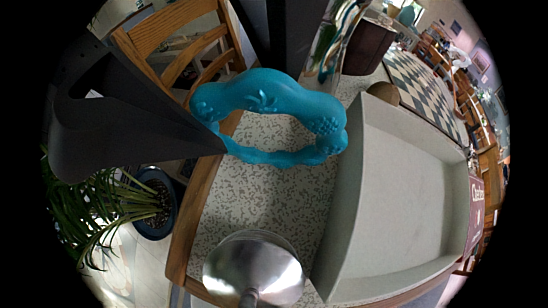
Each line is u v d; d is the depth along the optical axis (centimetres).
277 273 6.6
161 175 51.2
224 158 13.4
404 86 19.9
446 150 11.3
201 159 13.2
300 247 10.3
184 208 11.1
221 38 88.1
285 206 11.8
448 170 12.9
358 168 9.1
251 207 11.7
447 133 16.3
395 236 9.8
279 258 7.3
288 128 15.0
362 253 9.5
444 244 7.4
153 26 16.6
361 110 10.8
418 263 7.5
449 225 8.7
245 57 135.8
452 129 17.2
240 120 15.2
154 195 48.1
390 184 12.3
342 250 6.9
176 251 9.2
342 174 11.6
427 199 11.2
